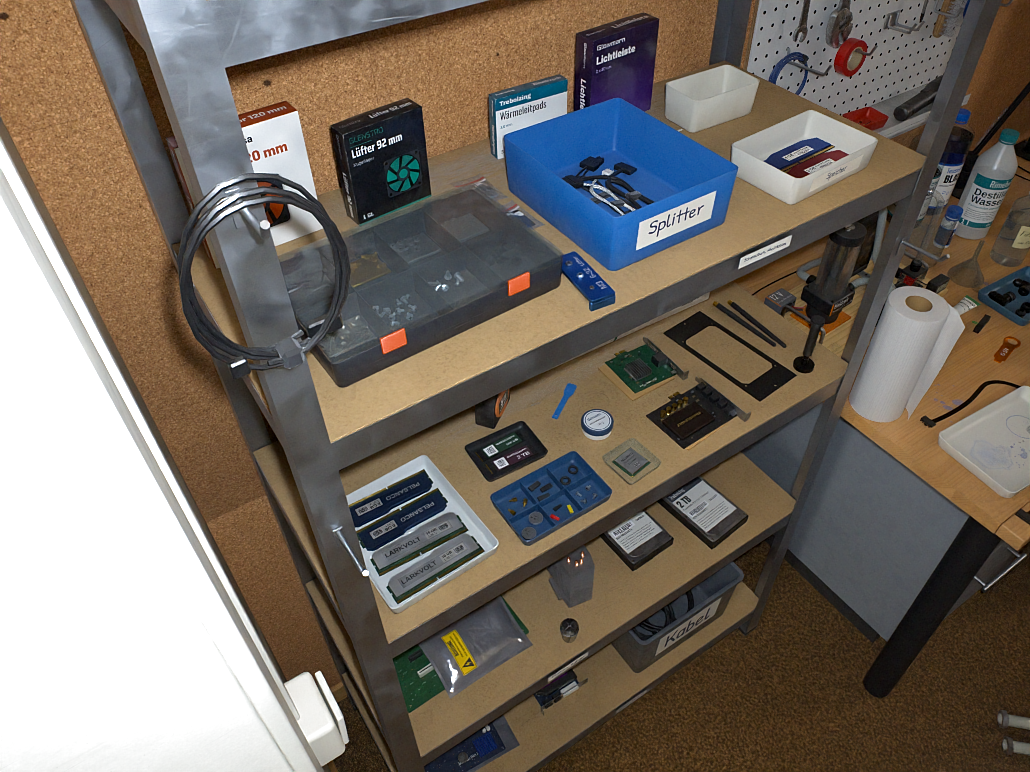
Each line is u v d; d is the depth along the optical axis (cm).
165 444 110.7
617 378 128.8
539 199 93.5
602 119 102.0
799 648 187.6
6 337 23.7
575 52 112.4
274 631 153.7
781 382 127.7
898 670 167.9
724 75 114.7
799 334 136.1
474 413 124.3
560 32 108.9
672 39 121.2
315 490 72.5
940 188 180.2
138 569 32.3
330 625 140.0
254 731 44.6
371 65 96.3
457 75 103.9
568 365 131.7
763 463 195.8
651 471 115.4
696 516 152.1
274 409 65.2
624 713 177.5
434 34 98.6
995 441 136.0
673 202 85.2
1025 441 135.9
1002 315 160.0
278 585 145.9
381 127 88.9
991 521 125.5
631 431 121.0
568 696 168.4
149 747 39.9
